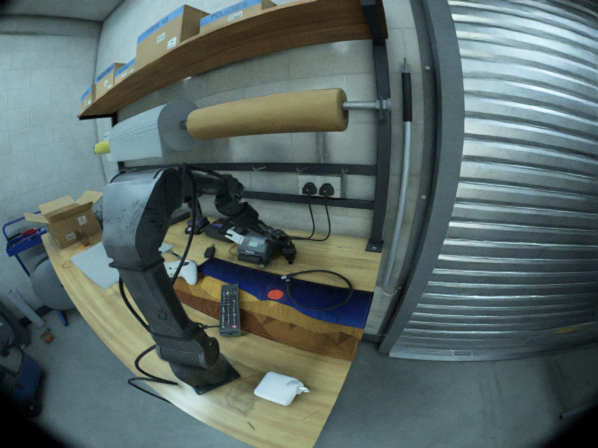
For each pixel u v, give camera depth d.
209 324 0.406
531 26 0.261
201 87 0.820
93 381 0.492
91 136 1.335
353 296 0.505
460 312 0.716
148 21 0.761
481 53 0.400
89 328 0.897
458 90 0.443
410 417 0.489
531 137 0.432
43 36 0.490
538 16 0.224
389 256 0.762
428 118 0.575
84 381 0.459
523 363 0.560
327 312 0.454
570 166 0.390
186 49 0.477
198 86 0.824
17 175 0.750
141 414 0.411
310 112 0.464
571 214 0.425
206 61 0.617
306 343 0.363
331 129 0.499
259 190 0.914
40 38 0.478
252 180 0.907
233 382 0.258
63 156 1.122
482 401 0.442
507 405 0.343
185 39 0.470
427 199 0.673
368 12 0.306
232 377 0.268
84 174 1.343
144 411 0.438
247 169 0.837
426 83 0.530
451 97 0.460
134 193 0.184
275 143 0.803
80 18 0.677
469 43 0.399
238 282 0.572
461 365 0.732
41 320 0.716
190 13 0.432
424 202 0.681
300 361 0.317
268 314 0.451
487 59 0.402
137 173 0.205
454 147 0.512
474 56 0.415
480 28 0.355
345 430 0.474
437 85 0.501
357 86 0.617
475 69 0.432
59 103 0.948
